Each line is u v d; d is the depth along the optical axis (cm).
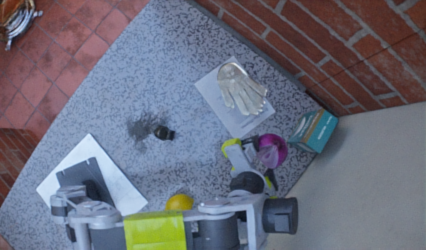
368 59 42.5
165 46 71.5
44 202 69.2
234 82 70.0
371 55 41.0
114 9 159.4
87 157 68.9
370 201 37.1
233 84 69.9
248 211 36.4
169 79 71.0
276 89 70.9
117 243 33.1
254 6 55.3
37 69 157.4
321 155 67.5
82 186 60.3
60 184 67.6
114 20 159.0
